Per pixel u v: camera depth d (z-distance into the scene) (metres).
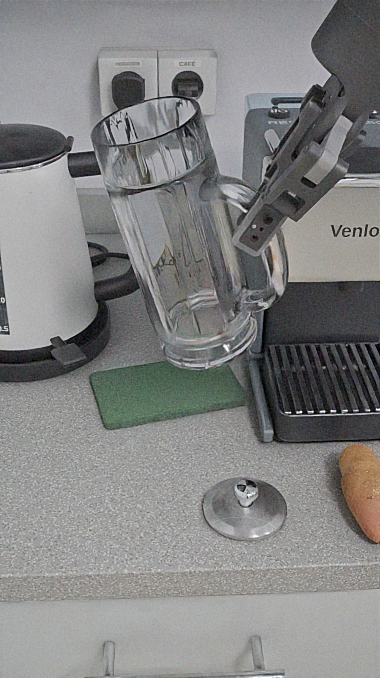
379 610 0.634
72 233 0.722
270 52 0.932
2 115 0.960
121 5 0.893
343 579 0.568
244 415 0.706
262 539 0.578
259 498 0.604
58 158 0.683
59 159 0.686
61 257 0.715
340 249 0.588
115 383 0.731
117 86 0.882
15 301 0.711
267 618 0.632
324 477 0.636
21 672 0.661
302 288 0.705
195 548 0.571
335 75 0.418
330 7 0.904
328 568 0.559
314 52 0.420
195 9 0.899
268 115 0.710
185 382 0.733
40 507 0.605
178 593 0.567
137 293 0.897
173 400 0.709
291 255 0.589
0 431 0.684
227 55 0.932
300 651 0.662
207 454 0.660
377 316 0.726
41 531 0.584
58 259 0.713
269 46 0.928
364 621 0.642
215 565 0.557
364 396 0.664
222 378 0.739
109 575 0.552
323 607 0.628
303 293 0.708
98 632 0.632
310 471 0.642
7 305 0.712
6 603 0.605
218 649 0.654
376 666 0.682
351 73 0.403
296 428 0.650
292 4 0.901
